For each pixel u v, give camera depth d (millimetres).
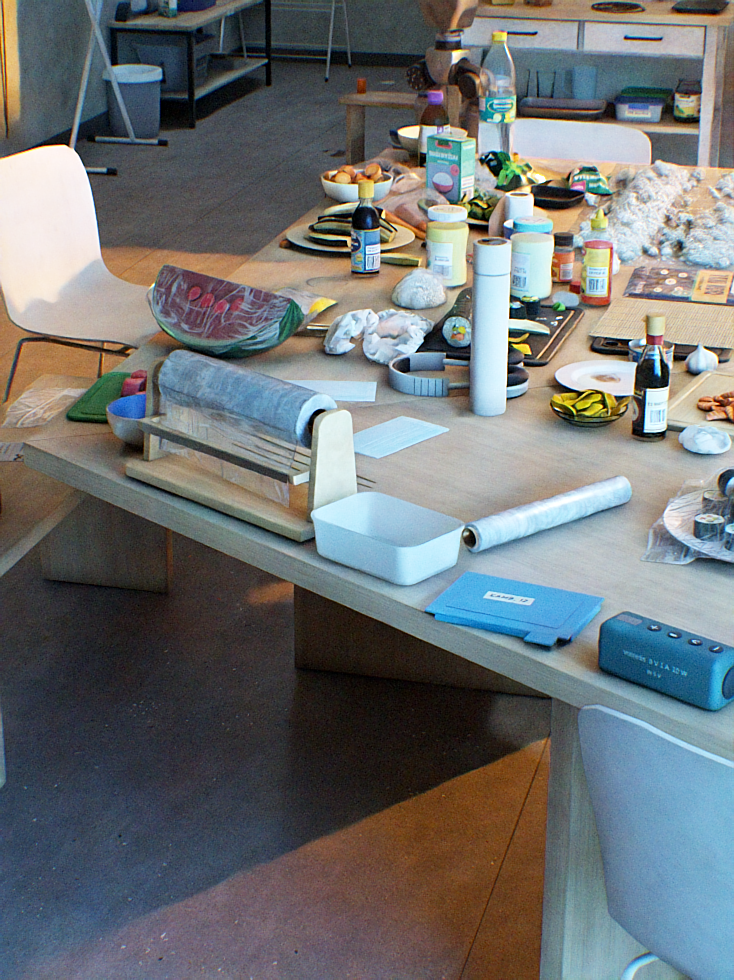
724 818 2092
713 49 6735
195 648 4163
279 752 3749
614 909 2347
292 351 3548
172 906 3263
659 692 2318
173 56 9387
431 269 3934
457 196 4549
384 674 4028
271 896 3292
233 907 3261
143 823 3506
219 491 2847
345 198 4544
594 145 5258
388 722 3863
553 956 2795
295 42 11122
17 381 5815
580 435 3144
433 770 3688
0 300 6614
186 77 9463
